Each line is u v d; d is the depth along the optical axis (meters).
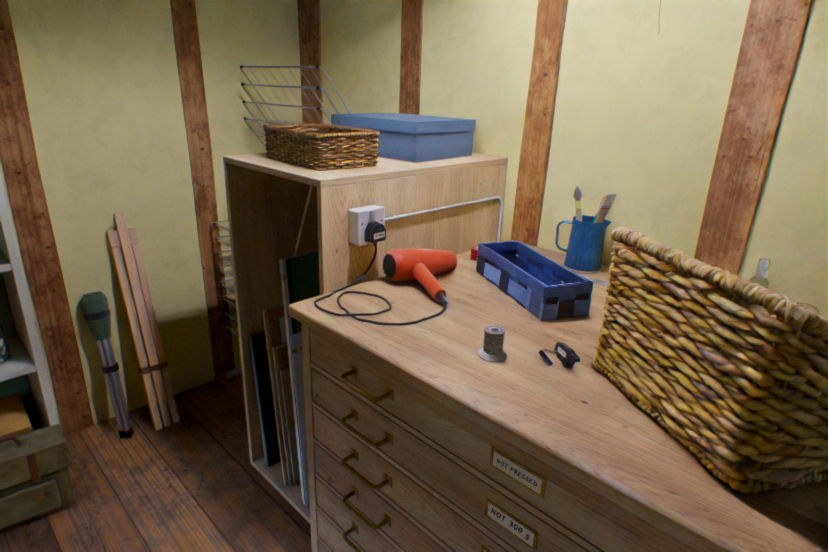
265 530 1.640
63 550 1.547
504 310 1.171
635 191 1.400
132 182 1.972
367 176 1.273
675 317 0.732
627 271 0.821
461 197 1.547
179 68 1.975
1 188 1.467
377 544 1.158
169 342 2.243
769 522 0.612
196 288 2.264
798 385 0.597
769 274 1.220
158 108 1.968
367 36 1.994
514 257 1.431
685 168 1.300
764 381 0.599
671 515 0.619
